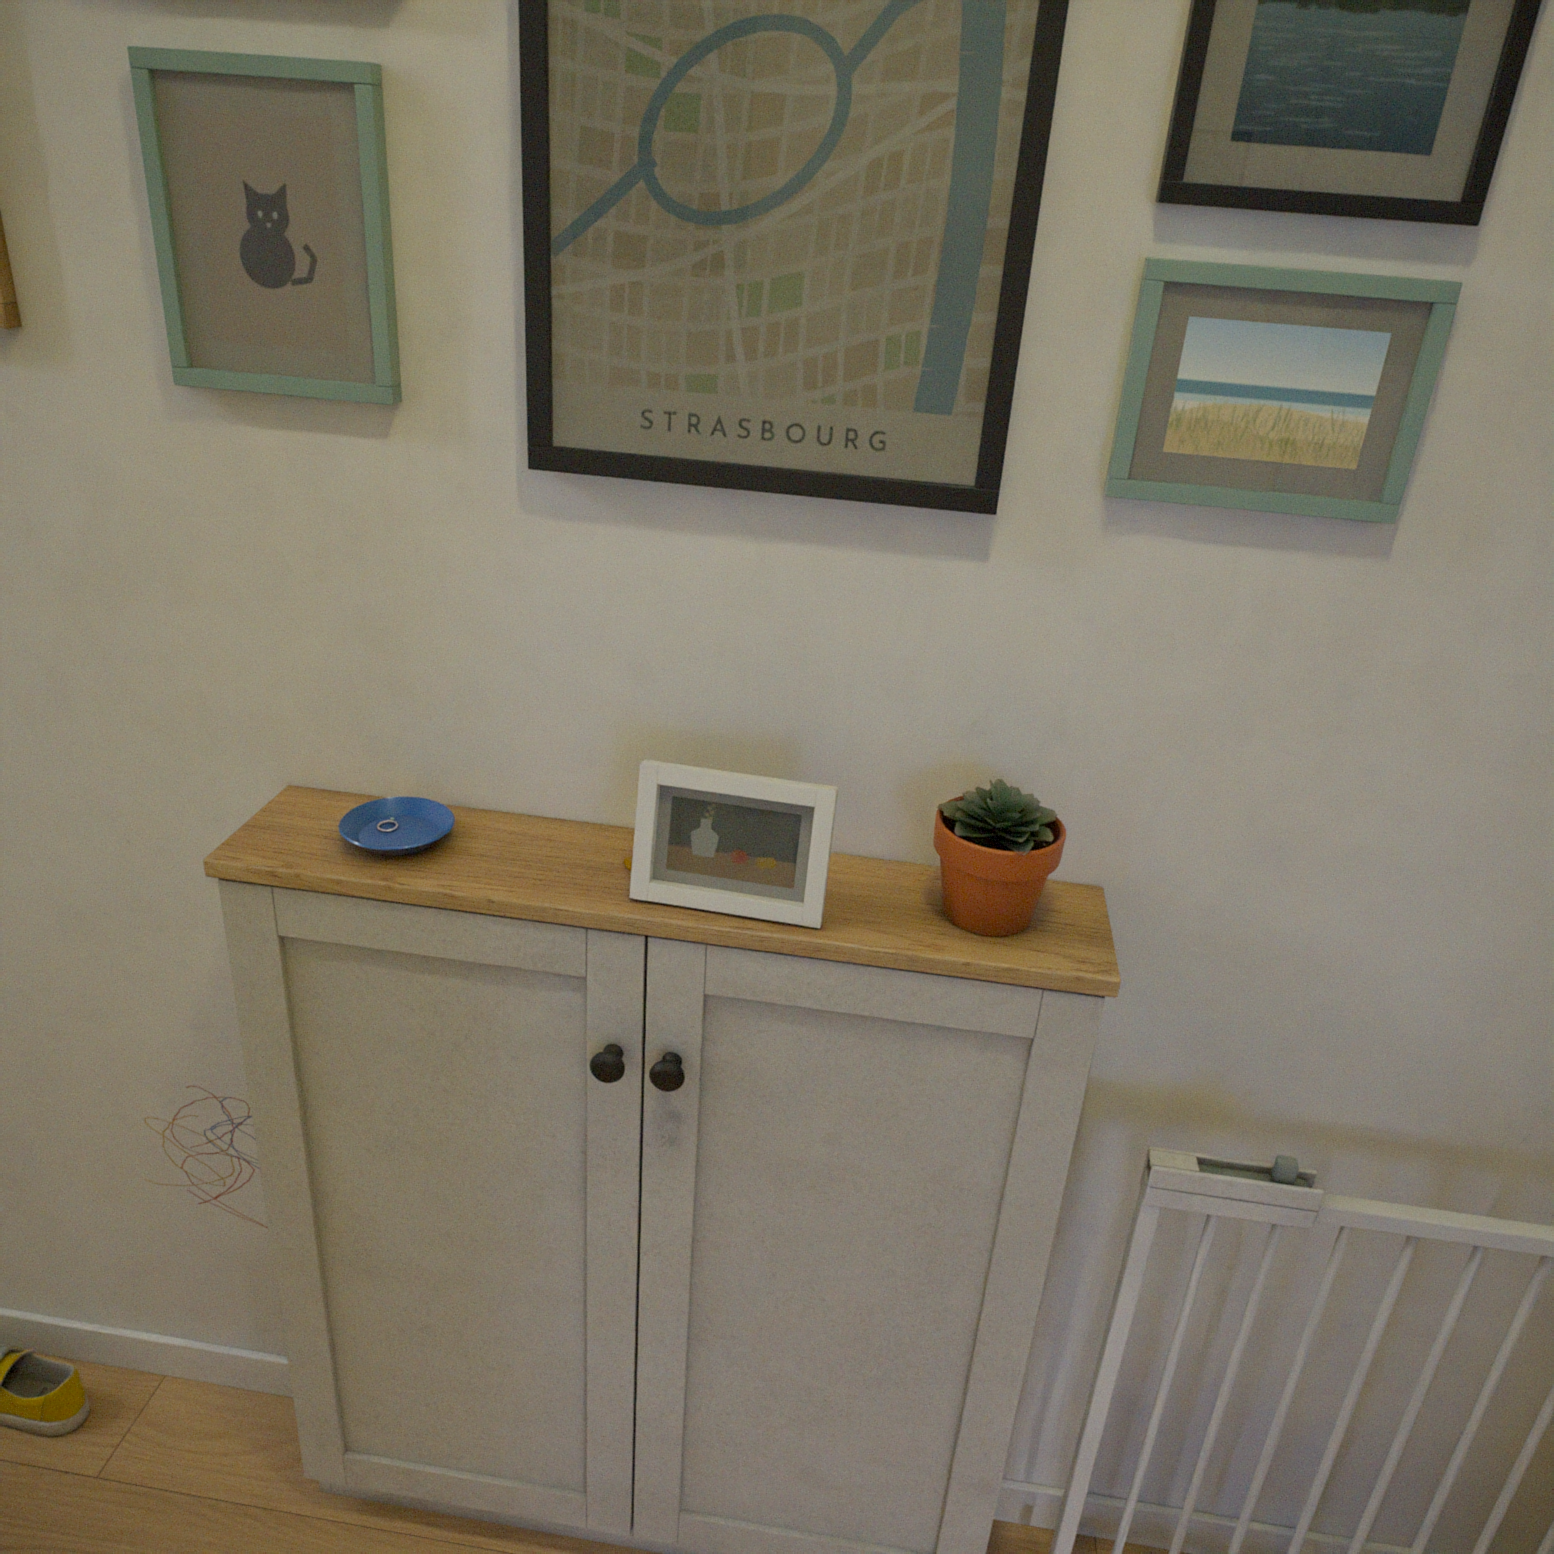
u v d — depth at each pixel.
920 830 1.257
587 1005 1.199
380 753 1.305
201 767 1.342
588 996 1.194
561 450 1.118
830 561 1.154
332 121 1.041
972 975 1.121
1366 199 0.958
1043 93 0.952
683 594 1.187
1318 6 0.916
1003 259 1.010
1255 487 1.063
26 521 1.249
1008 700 1.187
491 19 1.006
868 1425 1.400
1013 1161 1.208
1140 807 1.214
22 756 1.368
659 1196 1.289
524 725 1.268
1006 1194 1.226
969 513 1.118
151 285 1.133
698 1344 1.383
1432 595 1.093
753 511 1.144
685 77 0.987
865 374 1.062
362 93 1.022
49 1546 1.542
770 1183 1.272
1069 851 1.244
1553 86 0.929
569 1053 1.237
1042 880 1.134
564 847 1.250
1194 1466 1.578
